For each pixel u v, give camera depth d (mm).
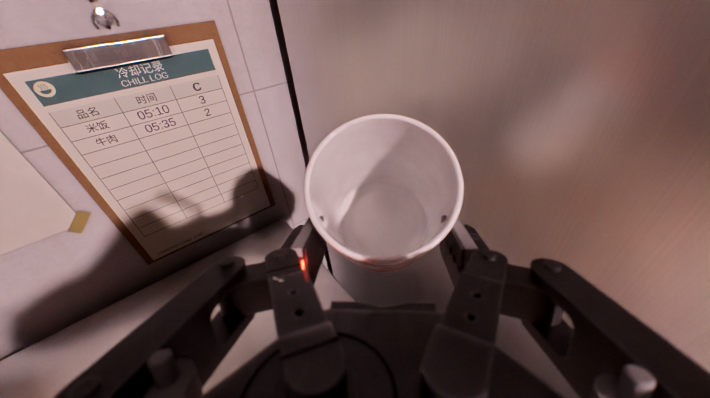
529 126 187
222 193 488
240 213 528
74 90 322
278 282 84
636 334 67
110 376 62
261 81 448
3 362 383
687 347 168
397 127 148
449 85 222
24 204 341
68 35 303
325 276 457
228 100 427
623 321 71
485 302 72
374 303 585
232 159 472
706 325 156
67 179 357
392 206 219
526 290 94
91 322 421
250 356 367
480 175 235
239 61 416
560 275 90
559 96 166
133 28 332
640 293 176
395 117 142
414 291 419
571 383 79
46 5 285
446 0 195
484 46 188
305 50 375
